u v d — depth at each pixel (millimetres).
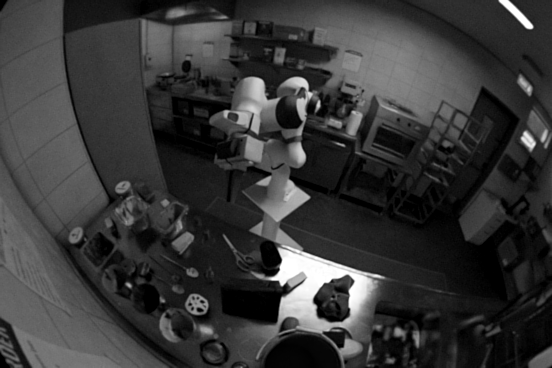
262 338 537
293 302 658
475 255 1925
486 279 1570
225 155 446
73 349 87
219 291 646
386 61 1815
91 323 218
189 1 1402
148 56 2147
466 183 2292
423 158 2305
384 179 2396
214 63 2547
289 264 785
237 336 528
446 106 1782
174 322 457
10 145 195
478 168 2065
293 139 1012
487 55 1103
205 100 2197
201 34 2292
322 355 443
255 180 2520
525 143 1266
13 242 100
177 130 2848
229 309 569
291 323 548
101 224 714
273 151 1084
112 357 161
